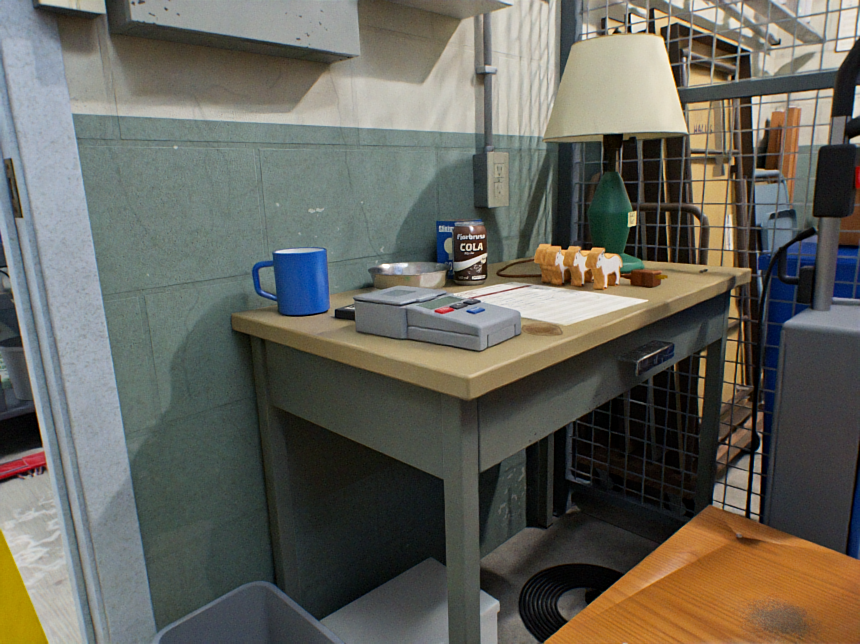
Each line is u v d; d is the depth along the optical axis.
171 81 0.838
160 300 0.870
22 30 0.700
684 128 1.128
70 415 0.795
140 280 0.846
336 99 1.037
